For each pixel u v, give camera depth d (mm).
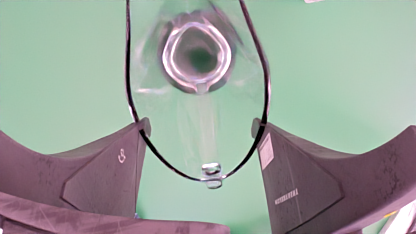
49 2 167
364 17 179
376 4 173
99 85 200
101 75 197
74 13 174
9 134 215
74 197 57
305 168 76
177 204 248
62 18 175
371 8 175
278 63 198
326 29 186
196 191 242
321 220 65
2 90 195
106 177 82
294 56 195
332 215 58
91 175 69
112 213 86
